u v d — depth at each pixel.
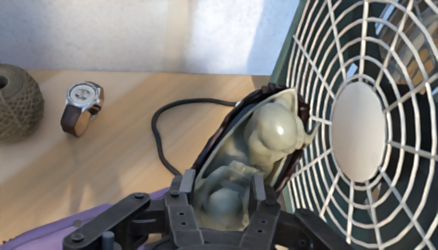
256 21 0.681
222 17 0.667
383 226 0.399
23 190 0.511
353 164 0.371
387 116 0.323
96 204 0.516
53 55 0.696
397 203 0.387
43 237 0.336
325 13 0.489
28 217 0.492
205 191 0.259
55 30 0.655
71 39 0.674
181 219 0.188
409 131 0.331
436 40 0.584
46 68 0.718
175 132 0.601
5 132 0.510
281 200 0.563
